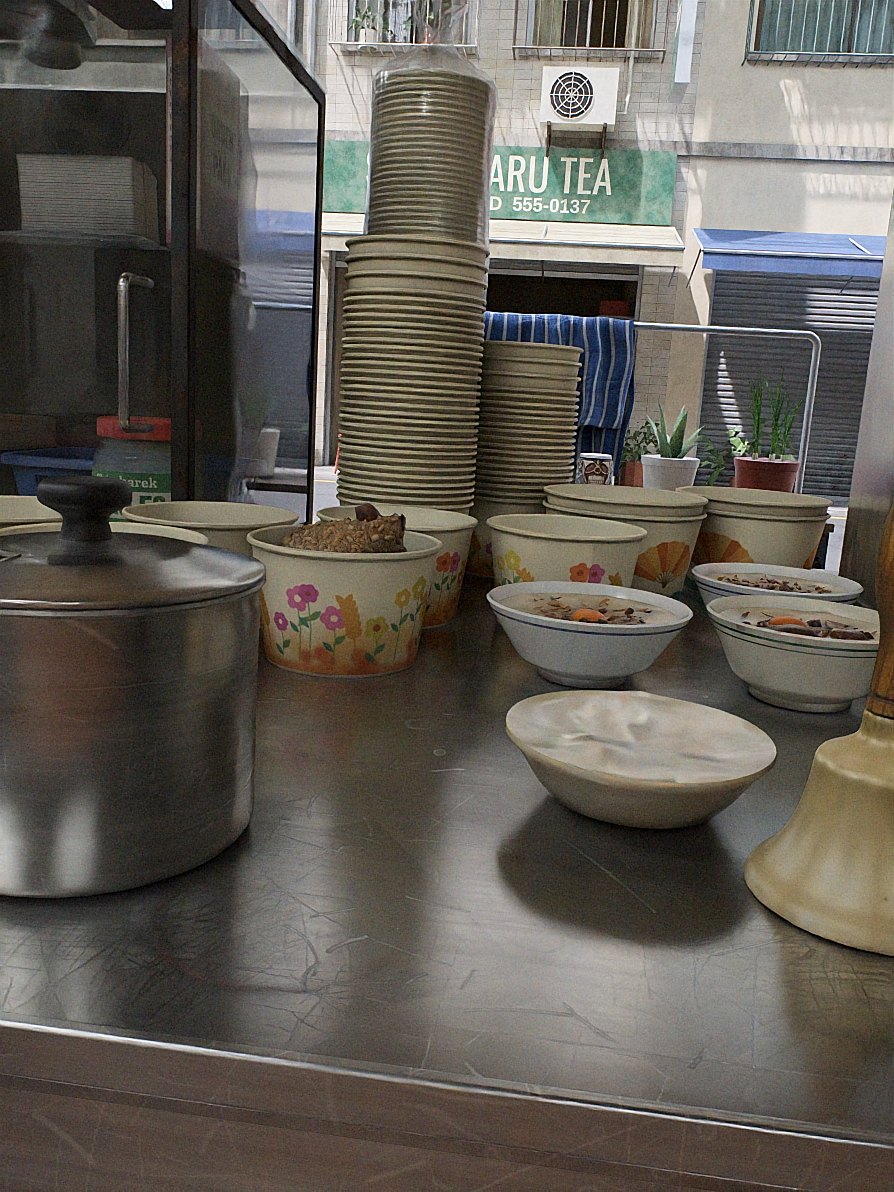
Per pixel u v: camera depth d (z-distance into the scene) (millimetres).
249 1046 233
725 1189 221
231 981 281
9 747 301
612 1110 221
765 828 407
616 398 2629
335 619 569
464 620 751
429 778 439
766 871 351
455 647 668
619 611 626
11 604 289
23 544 335
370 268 783
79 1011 264
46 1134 241
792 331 2558
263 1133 233
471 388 817
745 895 350
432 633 704
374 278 781
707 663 668
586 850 378
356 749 468
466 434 826
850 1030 276
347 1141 231
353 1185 233
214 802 339
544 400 893
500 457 897
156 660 309
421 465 804
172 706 317
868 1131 218
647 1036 268
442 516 785
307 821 388
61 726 301
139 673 307
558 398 896
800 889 335
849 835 331
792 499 971
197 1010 267
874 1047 270
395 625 585
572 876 356
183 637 315
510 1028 268
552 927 321
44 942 295
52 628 294
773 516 861
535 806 416
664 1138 220
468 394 813
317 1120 231
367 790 422
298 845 367
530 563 703
